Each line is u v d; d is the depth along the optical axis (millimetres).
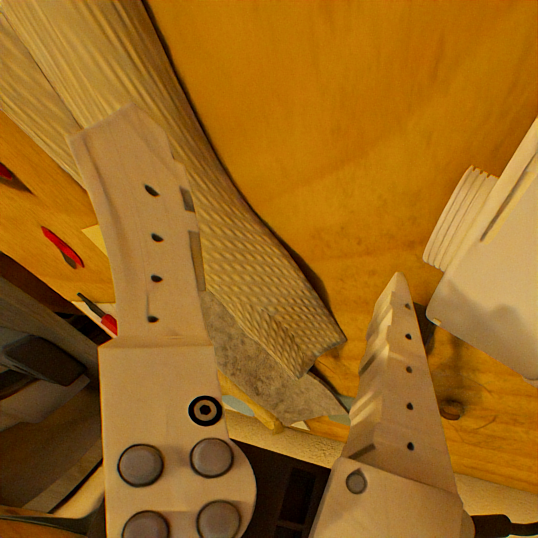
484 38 138
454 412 292
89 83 191
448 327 142
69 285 508
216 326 344
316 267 232
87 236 364
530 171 103
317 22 155
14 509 575
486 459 328
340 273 226
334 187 180
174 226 68
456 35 139
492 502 351
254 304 238
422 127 150
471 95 142
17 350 695
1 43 208
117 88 188
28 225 422
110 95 190
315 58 159
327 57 157
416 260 190
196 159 198
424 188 160
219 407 50
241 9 168
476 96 142
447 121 147
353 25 150
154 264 64
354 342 281
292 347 274
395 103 151
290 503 64
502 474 335
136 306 60
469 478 377
